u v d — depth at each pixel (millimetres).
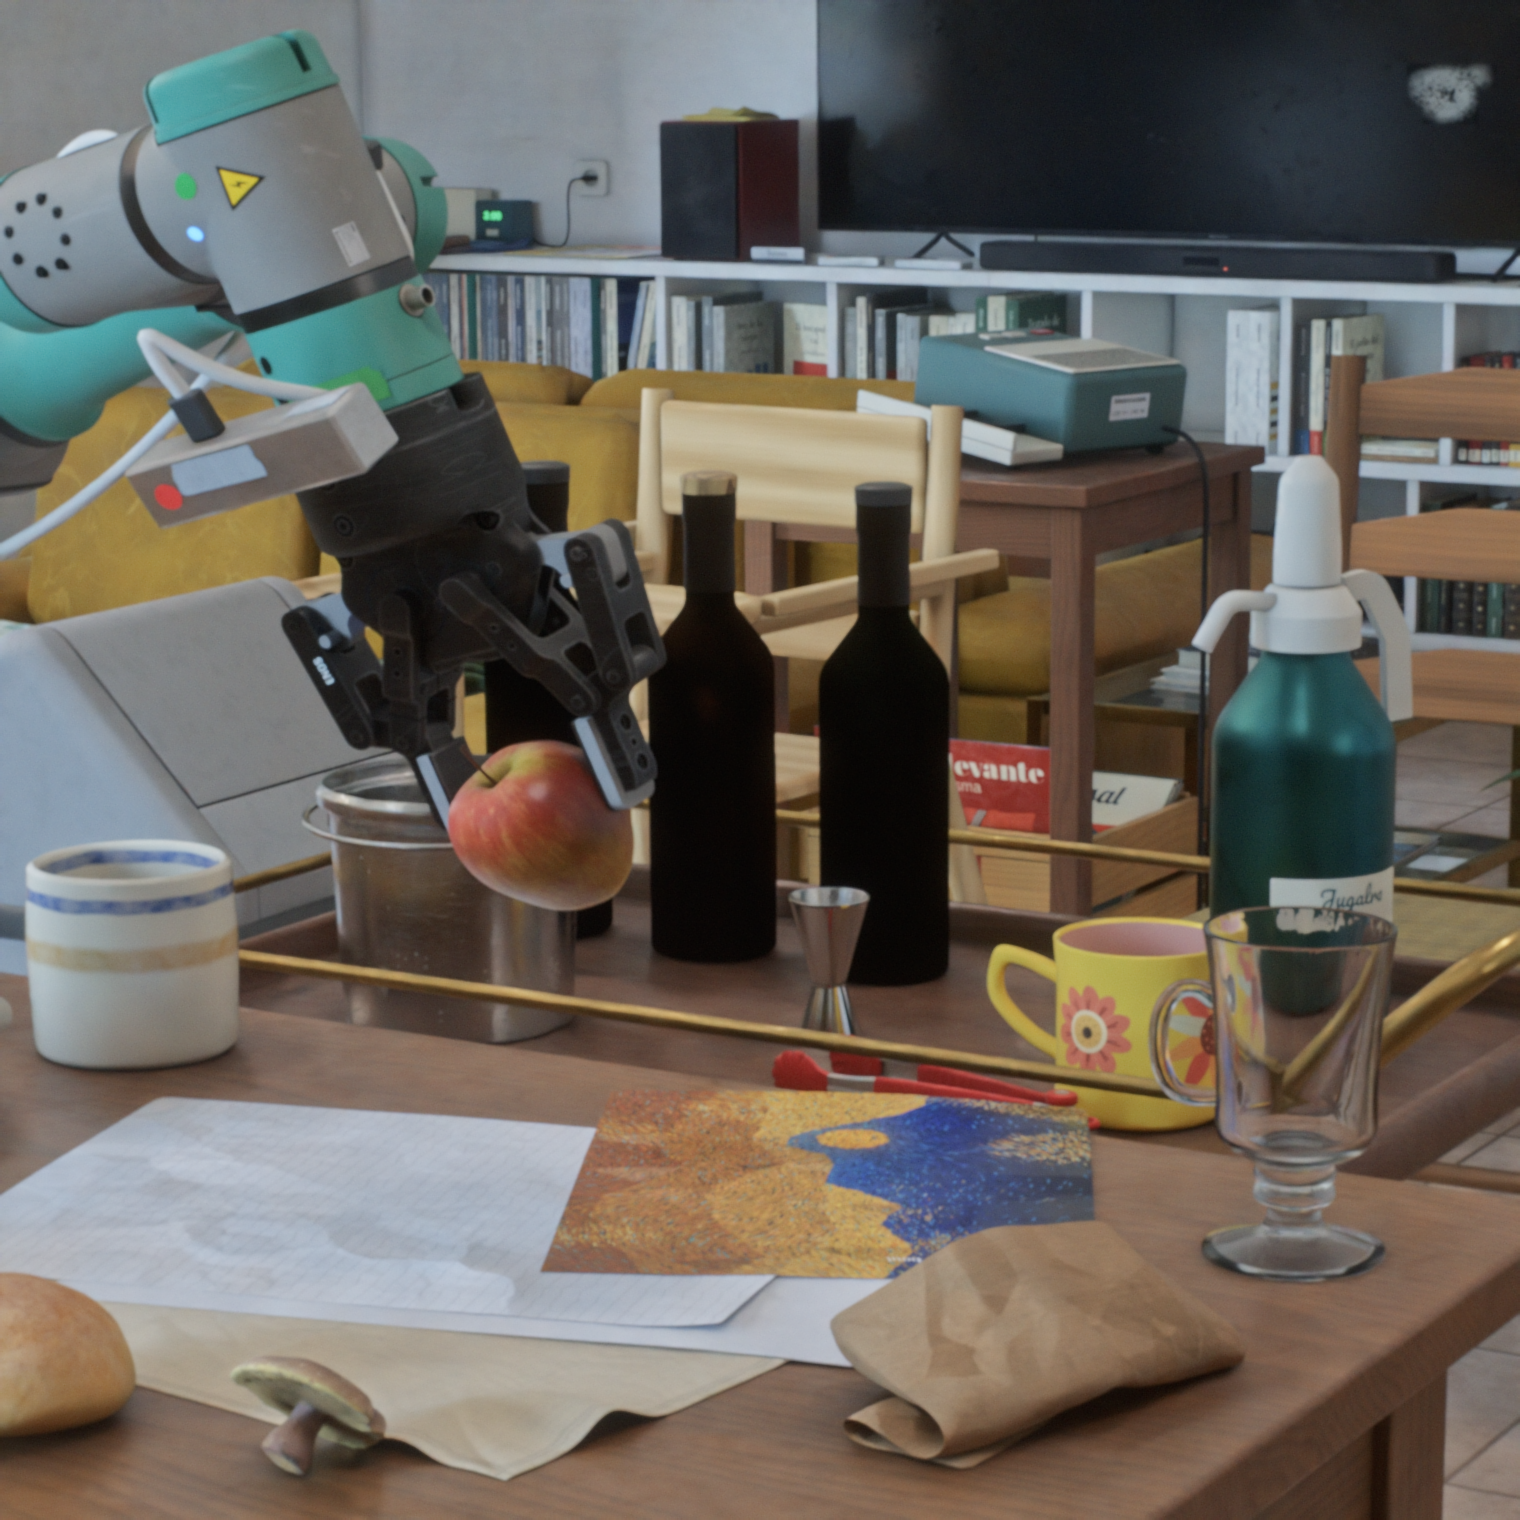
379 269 1345
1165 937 2070
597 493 5029
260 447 1302
